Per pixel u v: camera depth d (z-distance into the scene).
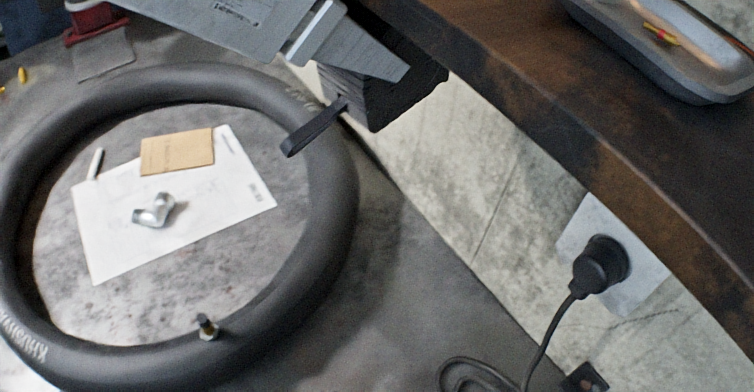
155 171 0.595
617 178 0.125
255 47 0.176
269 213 0.577
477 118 0.442
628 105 0.138
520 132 0.401
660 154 0.123
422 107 0.511
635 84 0.147
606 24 0.148
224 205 0.576
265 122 0.685
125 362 0.368
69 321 0.442
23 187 0.511
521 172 0.420
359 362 0.464
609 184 0.128
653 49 0.135
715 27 0.208
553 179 0.389
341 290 0.518
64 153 0.605
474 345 0.488
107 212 0.546
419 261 0.553
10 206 0.477
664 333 0.335
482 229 0.507
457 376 0.463
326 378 0.449
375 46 0.231
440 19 0.162
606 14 0.147
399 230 0.580
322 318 0.493
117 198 0.563
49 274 0.475
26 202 0.538
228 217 0.565
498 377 0.460
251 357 0.413
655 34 0.170
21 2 0.952
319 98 0.735
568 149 0.137
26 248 0.492
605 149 0.125
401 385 0.452
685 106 0.144
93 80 0.723
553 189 0.393
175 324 0.464
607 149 0.124
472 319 0.509
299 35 0.186
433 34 0.168
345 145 0.592
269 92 0.642
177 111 0.685
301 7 0.175
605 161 0.127
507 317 0.514
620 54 0.161
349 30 0.207
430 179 0.556
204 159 0.618
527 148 0.401
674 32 0.175
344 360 0.464
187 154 0.621
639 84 0.148
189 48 0.802
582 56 0.154
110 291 0.476
